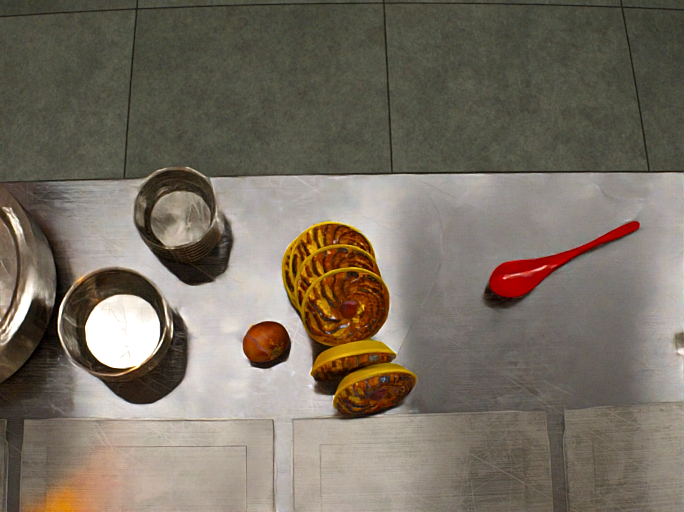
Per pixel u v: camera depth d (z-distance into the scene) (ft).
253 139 6.199
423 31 6.481
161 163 6.135
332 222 2.742
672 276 2.935
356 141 6.207
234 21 6.480
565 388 2.818
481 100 6.321
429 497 2.687
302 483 2.699
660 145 6.248
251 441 2.734
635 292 2.917
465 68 6.396
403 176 3.024
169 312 2.672
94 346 2.736
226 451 2.718
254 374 2.816
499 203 3.001
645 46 6.492
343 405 2.654
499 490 2.695
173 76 6.337
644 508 2.681
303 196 2.996
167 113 6.249
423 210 2.989
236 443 2.732
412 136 6.226
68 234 2.943
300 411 2.784
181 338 2.846
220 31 6.453
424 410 2.792
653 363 2.846
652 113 6.323
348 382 2.594
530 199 3.007
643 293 2.916
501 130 6.254
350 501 2.680
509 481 2.704
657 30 6.538
